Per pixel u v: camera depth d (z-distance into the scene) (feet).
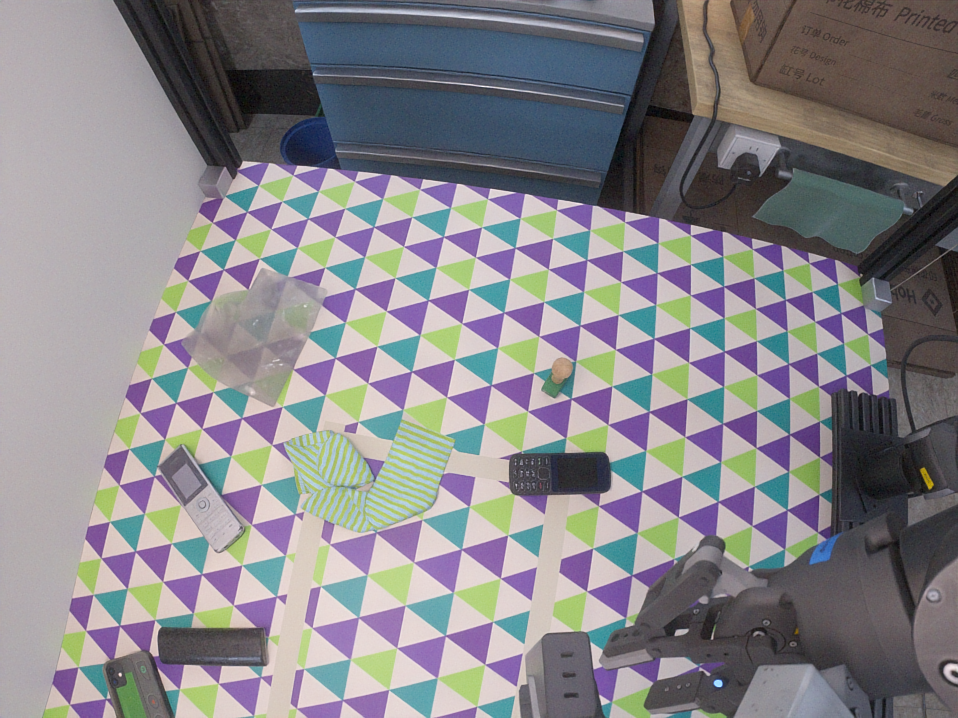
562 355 2.375
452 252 2.552
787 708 0.453
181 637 1.876
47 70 1.441
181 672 1.879
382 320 2.429
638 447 2.234
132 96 1.909
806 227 3.092
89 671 1.849
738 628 0.711
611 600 2.017
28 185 1.496
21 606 1.655
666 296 2.481
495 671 1.923
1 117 1.322
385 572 2.055
